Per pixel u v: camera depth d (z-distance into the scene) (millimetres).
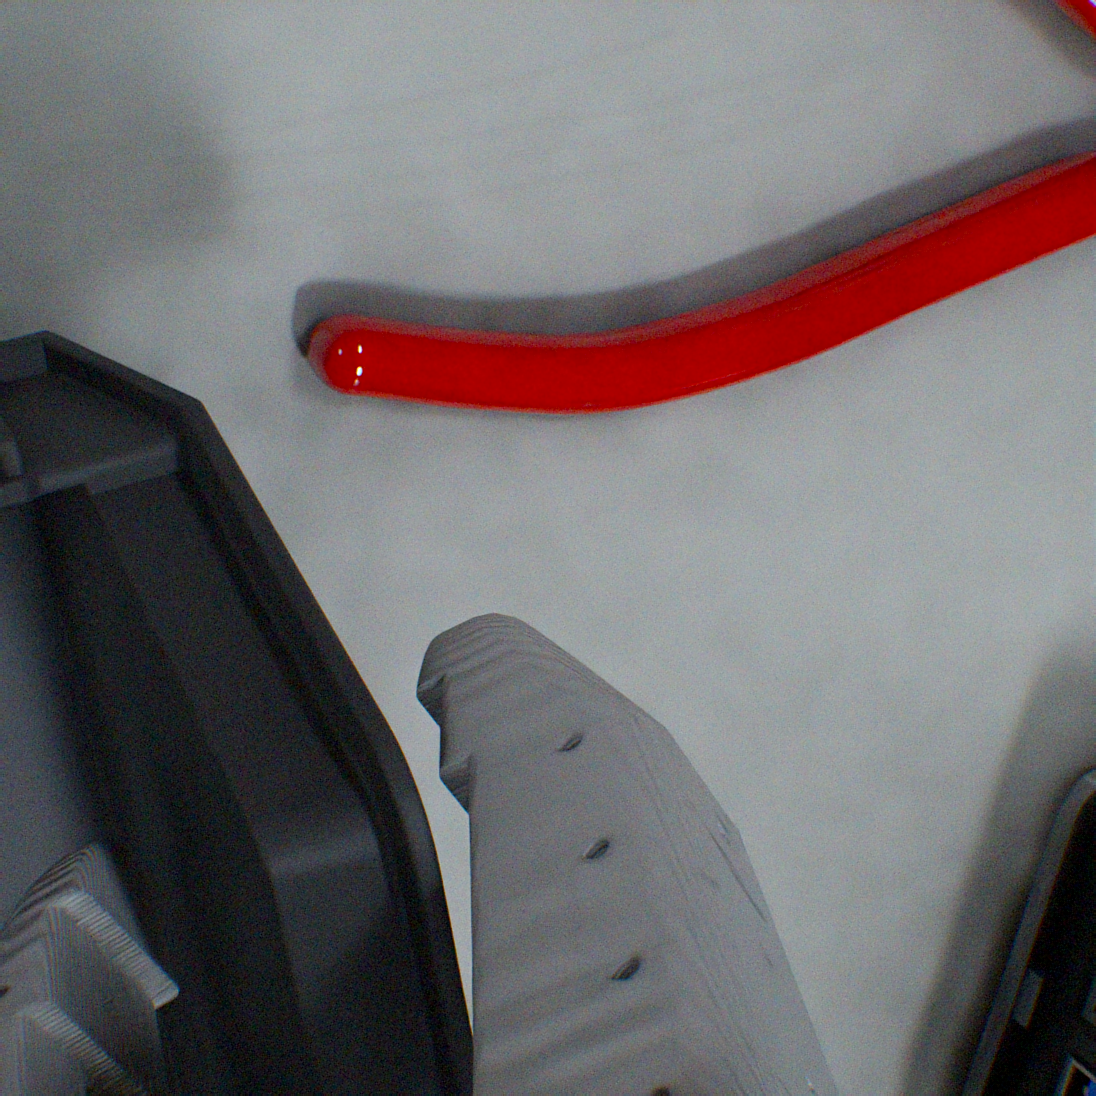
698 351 207
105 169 190
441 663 150
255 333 199
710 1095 107
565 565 217
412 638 213
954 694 238
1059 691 243
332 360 195
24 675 193
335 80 195
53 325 192
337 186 198
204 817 150
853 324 212
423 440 208
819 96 213
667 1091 109
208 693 143
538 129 203
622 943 119
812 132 214
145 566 153
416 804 132
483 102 201
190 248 195
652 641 223
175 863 170
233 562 153
